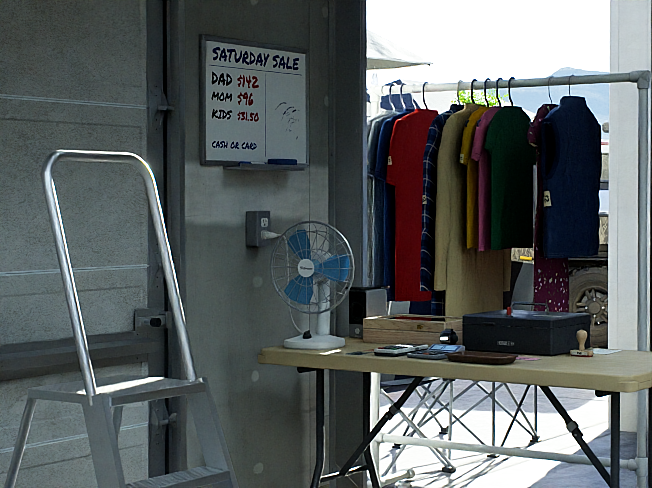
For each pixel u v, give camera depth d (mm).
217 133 4532
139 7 4152
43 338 3866
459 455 6783
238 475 4662
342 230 5066
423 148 5256
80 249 3970
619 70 7453
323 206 5026
